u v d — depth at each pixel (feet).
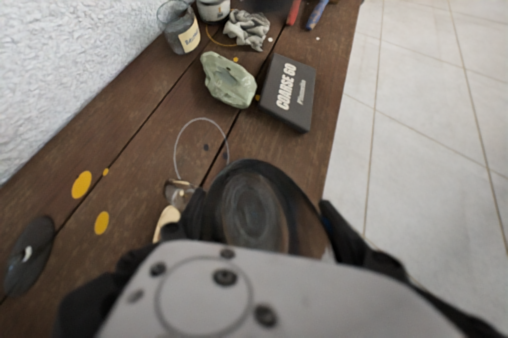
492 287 1.615
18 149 0.823
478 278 1.655
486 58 2.956
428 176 2.147
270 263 0.192
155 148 0.792
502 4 3.611
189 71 1.039
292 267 0.188
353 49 3.454
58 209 0.700
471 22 3.447
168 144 0.795
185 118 0.860
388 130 2.511
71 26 0.803
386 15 3.884
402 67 3.073
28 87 0.756
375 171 2.249
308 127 0.696
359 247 0.244
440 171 2.160
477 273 1.672
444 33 3.381
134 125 0.877
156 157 0.768
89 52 0.928
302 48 1.023
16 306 0.553
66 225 0.664
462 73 2.860
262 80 0.929
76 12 0.798
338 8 1.191
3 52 0.644
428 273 1.712
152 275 0.182
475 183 2.051
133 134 0.850
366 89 2.924
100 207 0.683
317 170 0.656
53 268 0.595
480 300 1.583
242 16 1.150
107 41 0.995
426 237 1.853
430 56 3.126
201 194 0.384
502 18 3.401
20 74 0.715
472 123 2.418
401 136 2.444
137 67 1.122
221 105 0.875
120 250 0.599
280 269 0.184
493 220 1.860
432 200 2.016
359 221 1.996
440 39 3.311
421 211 1.975
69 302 0.208
